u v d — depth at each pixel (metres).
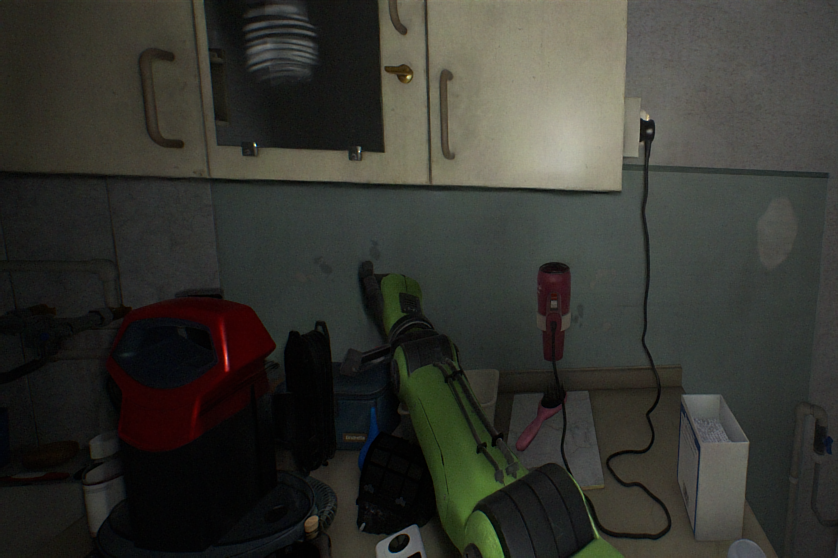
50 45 0.479
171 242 0.853
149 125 0.472
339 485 0.701
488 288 0.971
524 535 0.270
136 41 0.491
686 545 0.618
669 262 1.029
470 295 0.967
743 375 1.103
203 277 0.870
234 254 0.881
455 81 0.549
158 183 0.835
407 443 0.651
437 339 0.513
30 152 0.491
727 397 1.105
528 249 0.973
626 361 1.048
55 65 0.483
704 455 0.605
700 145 1.001
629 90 0.958
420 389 0.444
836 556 1.170
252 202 0.873
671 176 1.000
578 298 1.007
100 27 0.484
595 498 0.697
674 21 0.952
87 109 0.493
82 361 0.858
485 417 0.401
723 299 1.064
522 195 0.954
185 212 0.849
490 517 0.280
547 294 0.870
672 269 1.033
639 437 0.857
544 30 0.557
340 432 0.772
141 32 0.491
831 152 1.054
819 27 1.005
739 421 1.121
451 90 0.550
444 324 0.967
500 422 0.887
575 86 0.573
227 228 0.872
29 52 0.477
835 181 1.067
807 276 1.091
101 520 0.576
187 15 0.495
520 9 0.549
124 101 0.497
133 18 0.488
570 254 0.989
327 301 0.922
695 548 0.613
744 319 1.081
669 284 1.037
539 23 0.555
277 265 0.897
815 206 1.067
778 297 1.087
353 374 0.467
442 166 0.561
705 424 0.718
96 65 0.489
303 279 0.908
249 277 0.892
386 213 0.915
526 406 0.936
